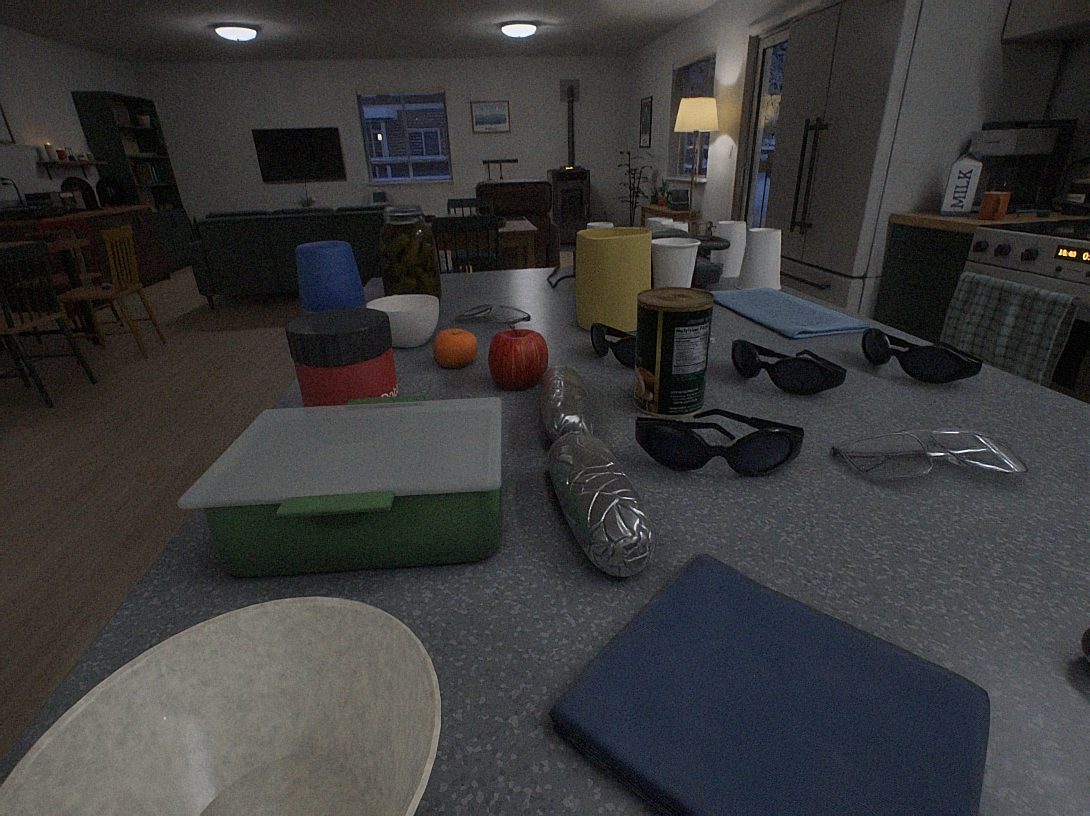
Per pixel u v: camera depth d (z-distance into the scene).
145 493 2.216
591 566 0.386
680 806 0.233
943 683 0.281
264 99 7.329
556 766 0.260
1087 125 2.163
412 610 0.353
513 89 7.663
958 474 0.478
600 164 8.201
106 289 3.752
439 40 6.308
